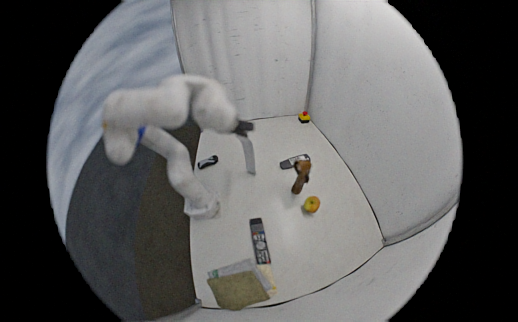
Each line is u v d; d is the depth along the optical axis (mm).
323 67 579
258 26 453
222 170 658
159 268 778
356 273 245
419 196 163
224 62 605
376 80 281
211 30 425
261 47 565
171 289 637
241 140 505
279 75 723
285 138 795
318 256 356
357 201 475
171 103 184
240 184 597
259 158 697
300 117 890
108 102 103
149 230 1067
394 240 234
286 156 695
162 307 419
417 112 143
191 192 361
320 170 617
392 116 271
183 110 207
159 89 171
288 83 781
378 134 370
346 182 553
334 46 406
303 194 540
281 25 449
